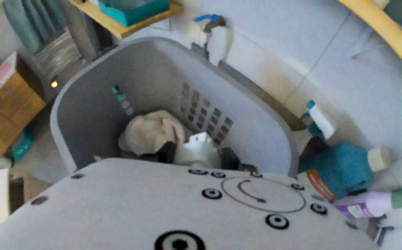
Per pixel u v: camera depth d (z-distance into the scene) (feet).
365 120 0.998
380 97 0.784
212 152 0.420
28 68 3.272
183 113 1.572
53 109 0.788
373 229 1.172
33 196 2.158
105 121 1.293
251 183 0.180
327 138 1.006
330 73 1.058
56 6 2.719
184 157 0.404
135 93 1.426
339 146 0.989
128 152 1.463
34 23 2.483
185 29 1.968
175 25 2.039
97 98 1.135
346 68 0.918
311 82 1.256
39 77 3.947
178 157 0.416
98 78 1.049
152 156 0.334
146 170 0.186
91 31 3.463
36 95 3.272
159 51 1.197
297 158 0.789
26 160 3.726
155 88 1.490
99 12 1.622
